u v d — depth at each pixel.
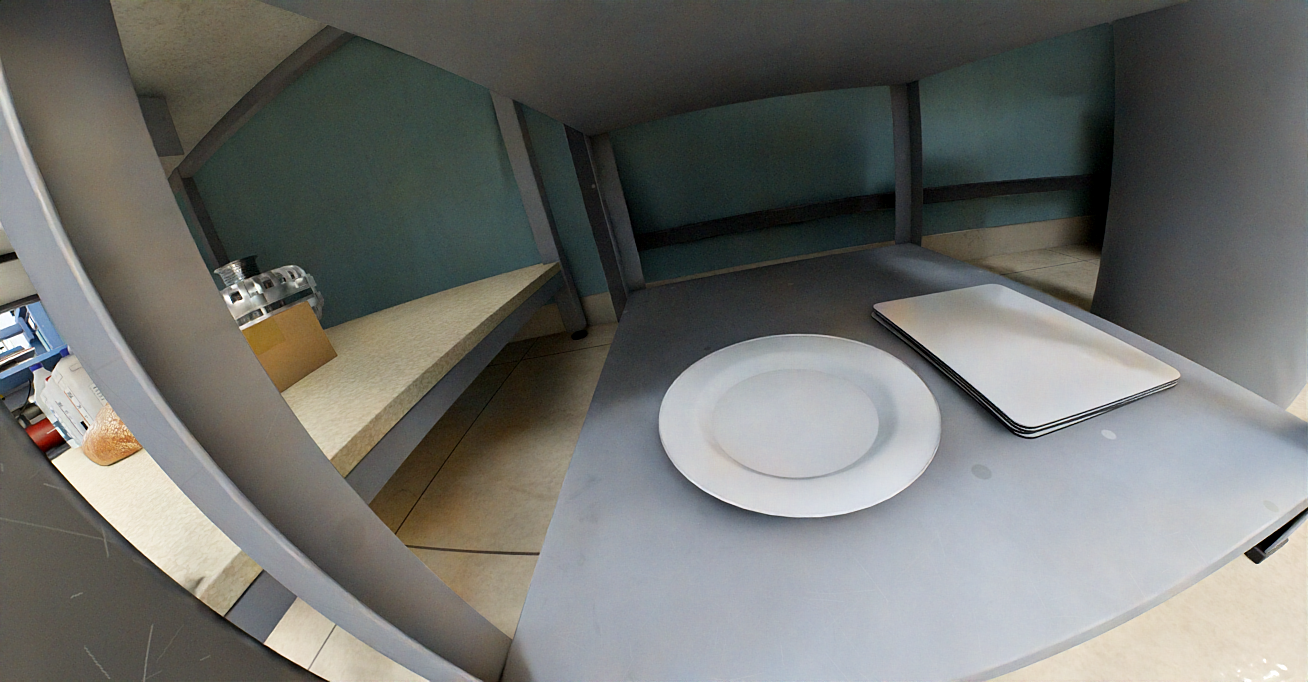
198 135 0.521
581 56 0.204
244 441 0.062
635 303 0.571
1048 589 0.095
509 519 0.336
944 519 0.144
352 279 0.790
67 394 0.350
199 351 0.054
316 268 0.778
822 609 0.127
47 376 0.485
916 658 0.097
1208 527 0.072
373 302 0.819
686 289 0.578
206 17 0.277
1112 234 0.258
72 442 0.530
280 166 0.646
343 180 0.668
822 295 0.433
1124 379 0.153
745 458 0.217
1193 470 0.095
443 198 0.690
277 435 0.071
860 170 0.619
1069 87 0.464
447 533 0.329
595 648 0.133
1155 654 0.085
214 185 0.661
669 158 0.639
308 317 0.408
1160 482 0.101
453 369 0.330
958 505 0.147
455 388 0.328
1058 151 0.532
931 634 0.102
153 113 0.316
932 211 0.639
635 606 0.150
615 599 0.155
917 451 0.167
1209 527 0.072
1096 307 0.301
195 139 0.526
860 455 0.193
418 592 0.103
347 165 0.652
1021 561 0.110
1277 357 0.113
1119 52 0.183
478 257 0.751
